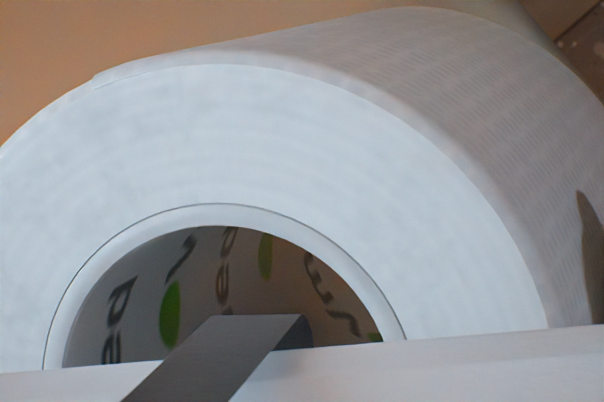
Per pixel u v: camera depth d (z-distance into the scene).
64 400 0.082
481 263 0.109
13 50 0.258
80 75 0.258
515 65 0.151
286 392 0.081
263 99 0.111
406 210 0.110
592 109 0.166
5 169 0.116
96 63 0.258
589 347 0.083
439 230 0.110
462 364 0.082
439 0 0.262
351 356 0.085
